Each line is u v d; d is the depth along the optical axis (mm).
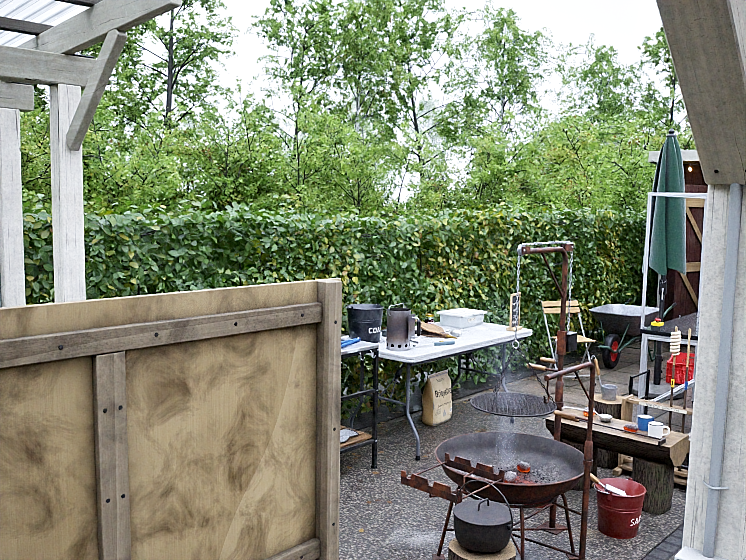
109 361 1363
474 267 6568
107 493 1383
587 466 3162
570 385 6938
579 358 8169
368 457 4884
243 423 1640
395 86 28245
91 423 1369
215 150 20948
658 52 26907
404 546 3609
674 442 3954
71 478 1349
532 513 3663
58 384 1316
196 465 1555
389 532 3763
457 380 6442
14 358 1232
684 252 6382
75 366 1337
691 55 970
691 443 1192
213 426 1579
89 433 1368
